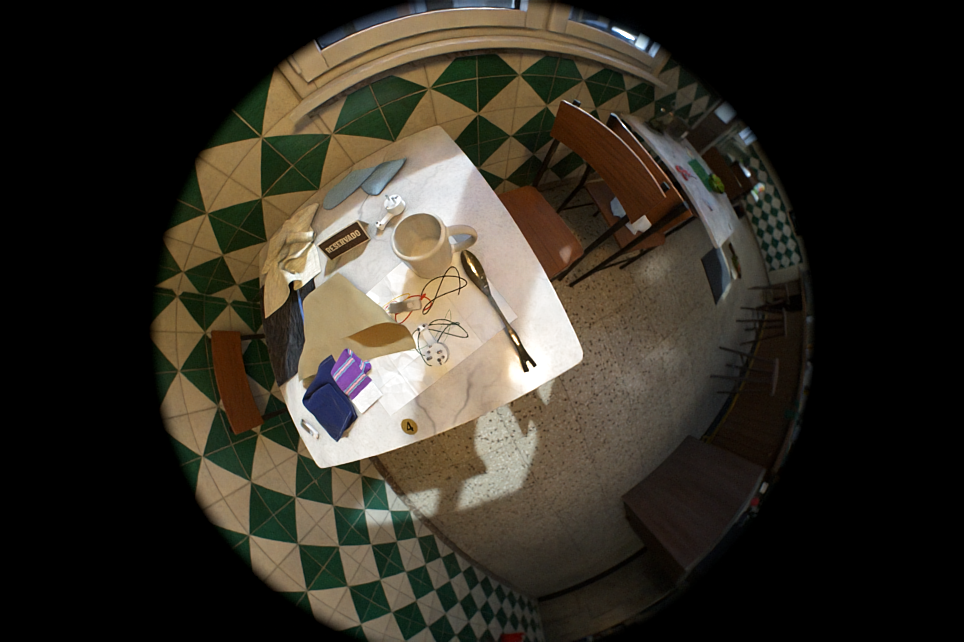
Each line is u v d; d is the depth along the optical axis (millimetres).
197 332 203
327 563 243
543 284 341
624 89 282
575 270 1092
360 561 374
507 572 994
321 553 264
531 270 341
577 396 1066
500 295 339
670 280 1096
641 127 370
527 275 341
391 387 333
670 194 284
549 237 639
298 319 333
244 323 482
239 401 312
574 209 1108
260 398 465
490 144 596
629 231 644
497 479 1045
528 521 1029
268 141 137
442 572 665
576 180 1085
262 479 280
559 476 1045
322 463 324
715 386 1065
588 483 1042
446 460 1050
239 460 228
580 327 1080
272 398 534
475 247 342
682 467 825
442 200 346
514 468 1049
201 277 199
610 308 1085
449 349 336
